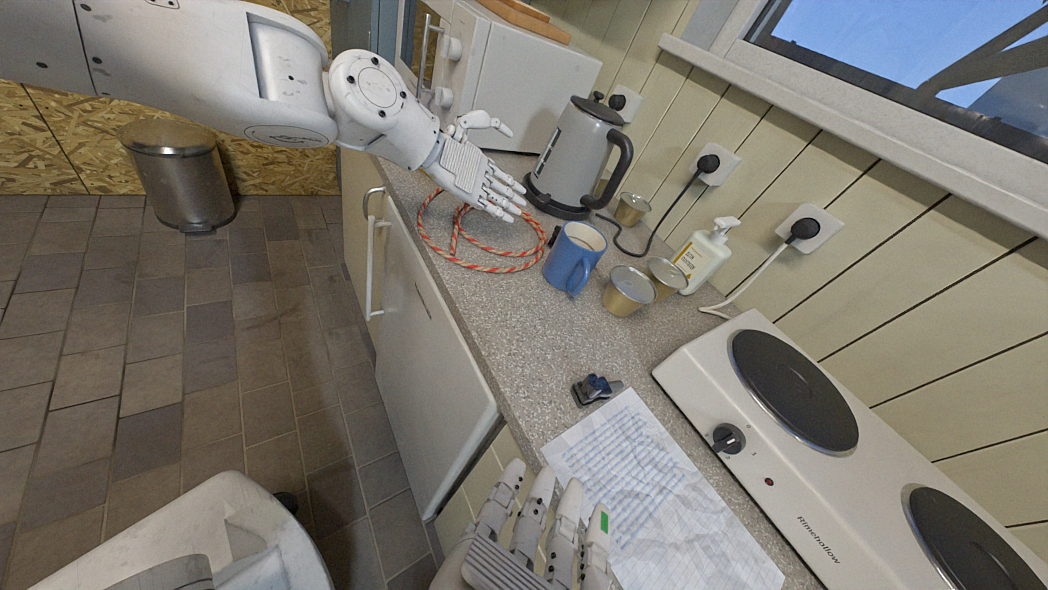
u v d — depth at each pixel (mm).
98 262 1142
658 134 806
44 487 756
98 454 822
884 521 344
